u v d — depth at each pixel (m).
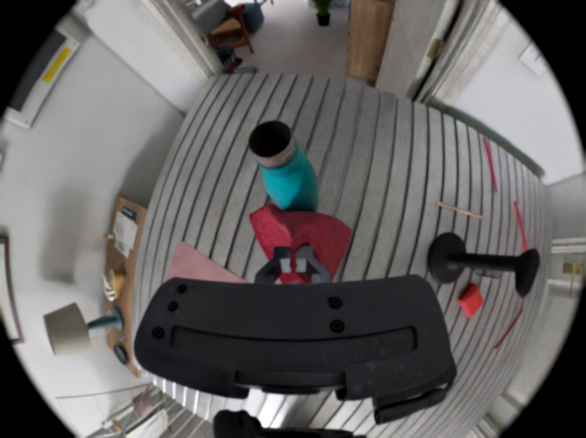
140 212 0.603
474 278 0.280
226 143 0.435
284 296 0.104
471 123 0.358
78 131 0.368
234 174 0.418
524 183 0.255
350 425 0.276
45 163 0.261
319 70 1.441
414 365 0.058
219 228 0.420
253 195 0.402
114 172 0.619
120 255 0.608
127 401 0.622
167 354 0.067
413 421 0.236
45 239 0.305
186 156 0.464
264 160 0.139
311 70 1.456
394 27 0.548
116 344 0.574
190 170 0.446
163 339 0.076
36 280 0.245
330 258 0.247
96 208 0.561
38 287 0.249
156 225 0.448
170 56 0.435
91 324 0.414
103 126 0.478
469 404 0.191
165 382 0.395
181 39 0.356
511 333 0.207
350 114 0.386
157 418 0.497
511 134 0.264
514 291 0.233
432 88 0.351
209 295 0.105
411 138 0.363
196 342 0.080
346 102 0.392
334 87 0.403
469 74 0.212
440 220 0.319
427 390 0.052
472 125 0.362
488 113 0.277
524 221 0.248
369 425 0.265
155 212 0.460
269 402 0.328
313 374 0.057
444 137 0.335
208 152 0.442
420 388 0.054
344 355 0.073
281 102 0.423
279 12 1.775
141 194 0.824
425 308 0.084
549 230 0.200
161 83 0.608
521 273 0.095
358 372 0.063
